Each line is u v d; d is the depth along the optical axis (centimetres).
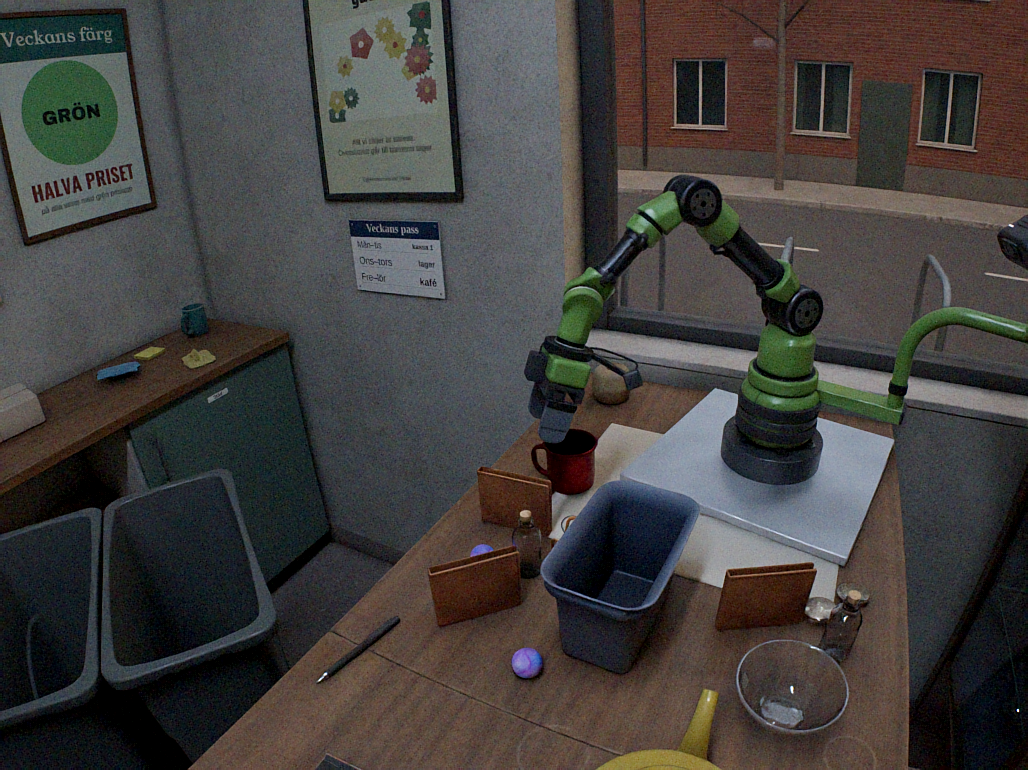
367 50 135.2
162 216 183.4
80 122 149.8
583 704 62.0
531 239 136.8
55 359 157.9
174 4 160.3
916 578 121.2
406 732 59.6
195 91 170.4
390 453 190.7
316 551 224.4
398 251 155.6
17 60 128.3
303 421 207.3
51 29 134.2
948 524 112.9
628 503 76.6
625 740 57.2
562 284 137.7
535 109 123.4
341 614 194.1
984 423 101.8
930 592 120.5
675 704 60.7
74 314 161.5
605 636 62.8
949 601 118.7
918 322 77.7
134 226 174.8
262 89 156.9
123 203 168.9
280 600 200.1
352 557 220.9
